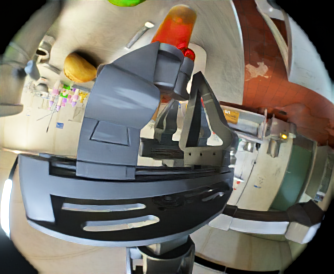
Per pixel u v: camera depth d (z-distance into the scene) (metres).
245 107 1.910
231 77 0.198
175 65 0.080
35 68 0.057
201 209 0.051
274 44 0.317
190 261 0.053
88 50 0.198
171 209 0.052
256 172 1.883
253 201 1.787
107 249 1.000
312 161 0.806
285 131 1.218
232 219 0.110
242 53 0.114
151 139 0.197
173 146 0.182
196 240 1.596
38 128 2.243
